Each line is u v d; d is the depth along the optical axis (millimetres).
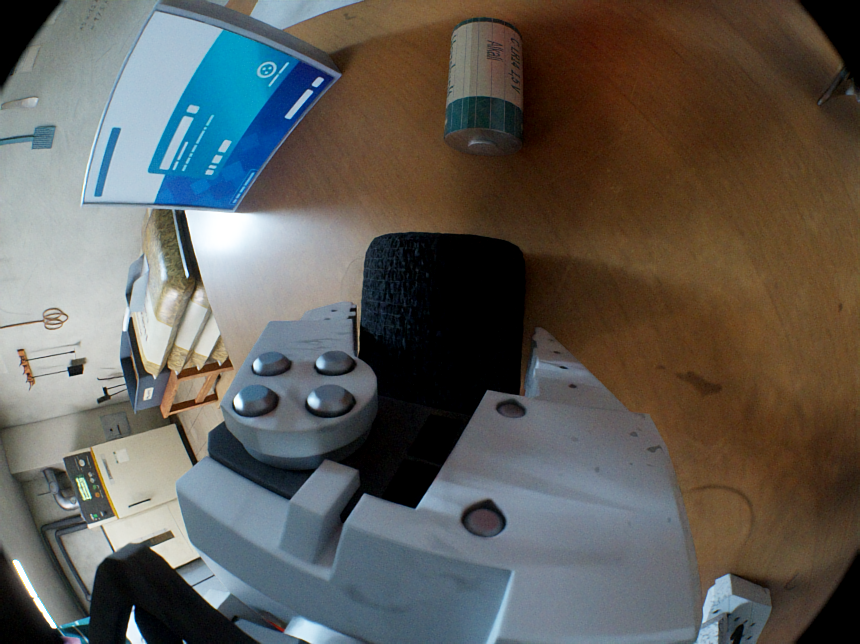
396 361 87
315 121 159
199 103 115
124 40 464
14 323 790
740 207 76
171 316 811
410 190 136
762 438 76
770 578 60
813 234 59
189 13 67
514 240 118
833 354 57
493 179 119
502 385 90
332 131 154
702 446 89
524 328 119
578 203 105
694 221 86
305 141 164
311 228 165
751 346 79
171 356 1015
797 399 67
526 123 110
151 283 801
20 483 968
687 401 92
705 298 87
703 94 74
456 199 127
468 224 125
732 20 53
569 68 98
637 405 101
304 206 167
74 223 877
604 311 105
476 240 84
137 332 954
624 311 102
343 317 103
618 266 101
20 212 537
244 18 97
